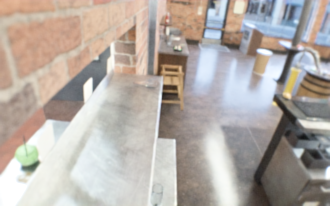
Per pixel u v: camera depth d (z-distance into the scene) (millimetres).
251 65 6697
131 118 806
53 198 472
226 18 8442
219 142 3003
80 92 1986
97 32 494
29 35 240
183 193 2182
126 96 965
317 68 3447
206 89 4646
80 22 389
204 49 8043
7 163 2264
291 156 1768
